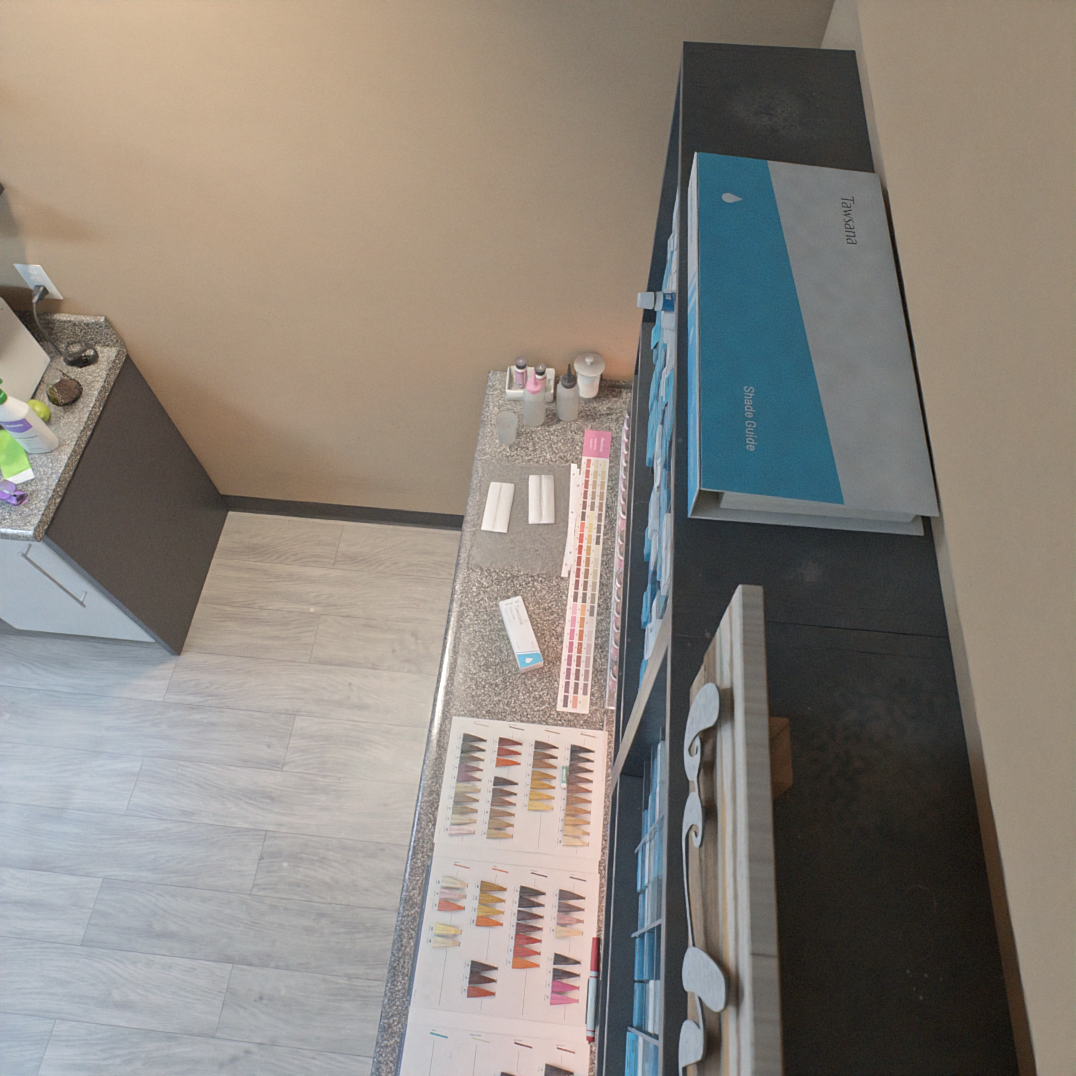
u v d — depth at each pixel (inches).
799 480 29.73
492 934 60.00
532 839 63.33
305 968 90.64
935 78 17.13
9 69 61.93
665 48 55.59
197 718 104.71
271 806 99.27
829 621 29.01
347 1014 88.44
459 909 60.65
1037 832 11.23
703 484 29.35
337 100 61.42
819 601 29.39
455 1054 56.32
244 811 98.99
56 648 109.54
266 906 93.77
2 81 62.88
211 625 111.10
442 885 61.46
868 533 30.78
